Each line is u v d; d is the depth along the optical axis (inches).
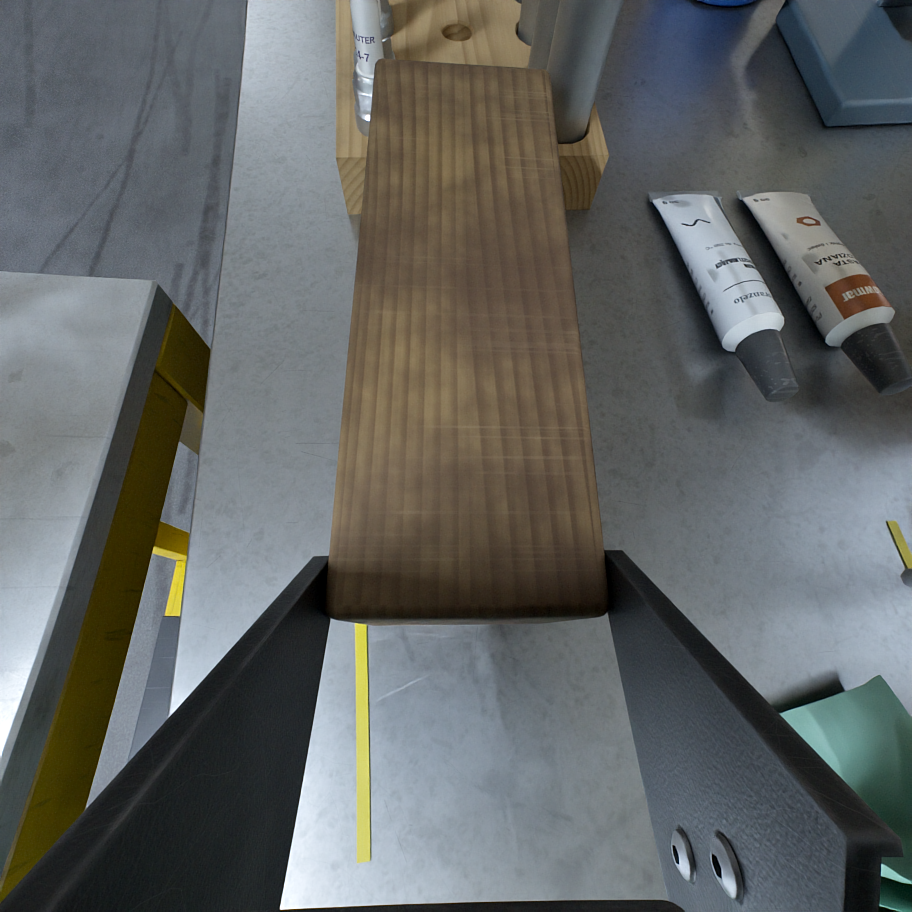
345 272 8.70
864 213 10.12
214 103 57.65
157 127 55.56
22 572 6.61
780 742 2.06
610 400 8.09
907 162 10.77
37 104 55.39
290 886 5.50
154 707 23.87
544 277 5.46
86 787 7.28
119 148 53.98
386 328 5.07
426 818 5.81
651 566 7.11
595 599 4.19
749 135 10.81
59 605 6.53
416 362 4.94
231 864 2.53
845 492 7.76
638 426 7.95
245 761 2.68
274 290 8.46
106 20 61.37
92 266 48.08
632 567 4.05
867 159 10.74
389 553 4.22
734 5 12.46
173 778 2.04
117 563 7.74
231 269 8.56
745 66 11.70
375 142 6.07
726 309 8.06
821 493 7.72
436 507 4.40
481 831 5.80
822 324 8.45
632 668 3.73
